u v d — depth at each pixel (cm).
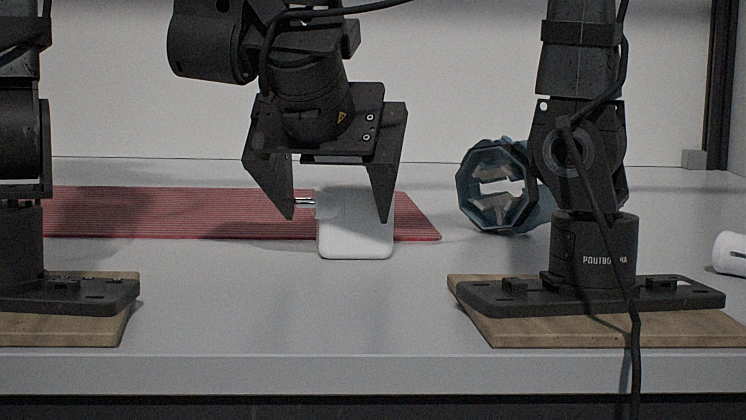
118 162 169.0
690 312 89.9
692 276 107.2
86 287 87.7
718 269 107.8
